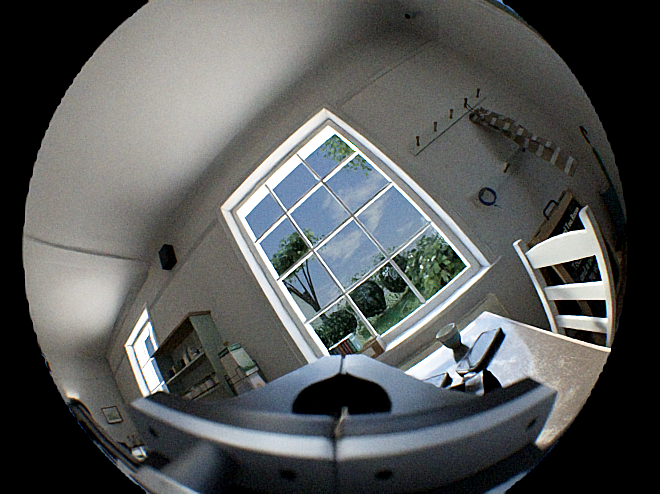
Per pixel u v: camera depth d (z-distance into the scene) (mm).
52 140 400
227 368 1156
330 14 1063
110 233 1397
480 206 1027
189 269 1748
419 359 926
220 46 930
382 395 57
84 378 1725
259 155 1644
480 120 1016
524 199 927
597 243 197
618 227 404
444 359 595
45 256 781
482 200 971
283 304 1480
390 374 66
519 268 900
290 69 1378
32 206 426
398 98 1296
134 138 1040
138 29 417
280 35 1077
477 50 983
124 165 1120
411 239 1260
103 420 1482
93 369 2089
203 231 1706
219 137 1535
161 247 1946
